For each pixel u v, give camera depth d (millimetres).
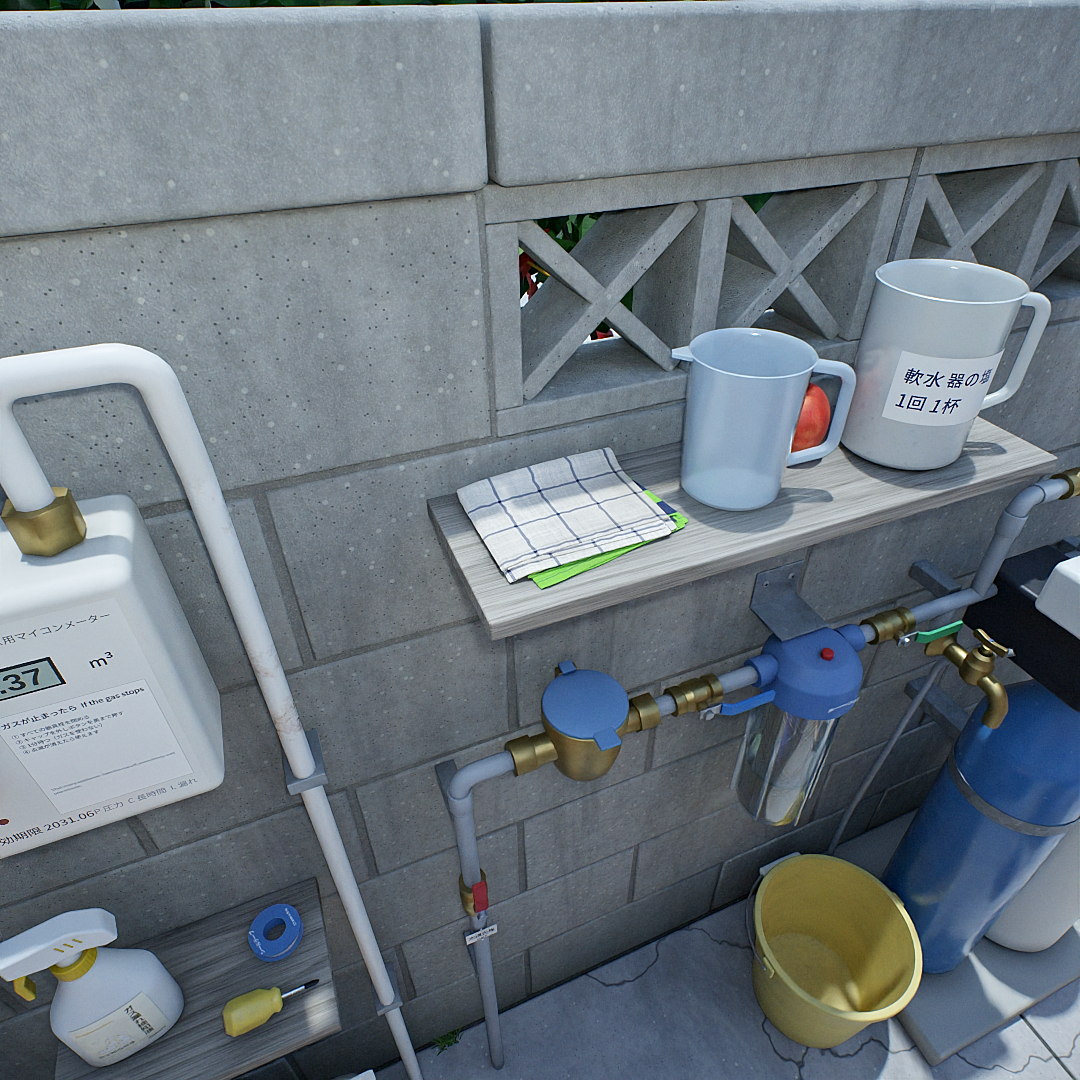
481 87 442
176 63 378
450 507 603
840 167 594
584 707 736
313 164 429
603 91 470
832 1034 1193
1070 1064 1250
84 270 427
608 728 718
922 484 624
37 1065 860
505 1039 1288
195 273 451
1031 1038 1282
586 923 1260
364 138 432
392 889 948
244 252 455
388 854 898
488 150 483
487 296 539
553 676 823
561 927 1222
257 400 511
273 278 470
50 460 480
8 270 413
